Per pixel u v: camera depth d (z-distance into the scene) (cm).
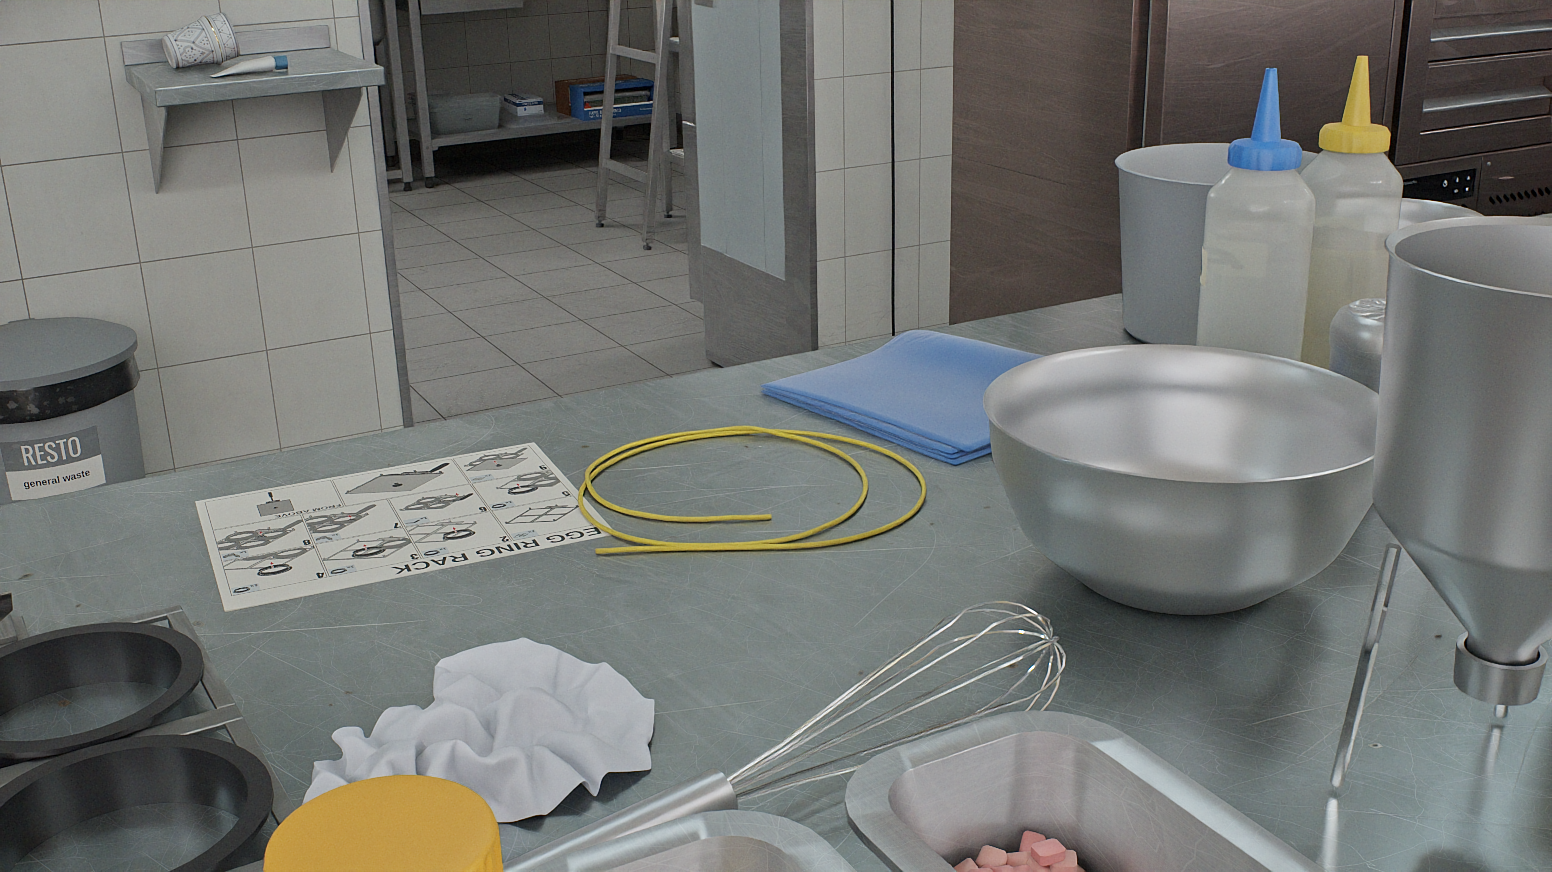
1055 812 53.5
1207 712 66.4
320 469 96.0
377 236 295.4
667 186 568.3
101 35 261.6
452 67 694.0
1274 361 82.5
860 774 51.0
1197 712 66.4
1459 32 328.5
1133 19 291.6
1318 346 100.9
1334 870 55.8
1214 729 65.1
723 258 386.8
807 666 71.2
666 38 505.6
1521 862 55.8
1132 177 111.8
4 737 66.7
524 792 60.1
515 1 631.5
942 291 363.4
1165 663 70.5
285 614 77.4
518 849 58.4
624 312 454.7
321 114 283.4
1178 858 49.0
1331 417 79.8
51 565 83.5
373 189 292.3
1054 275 327.7
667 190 568.7
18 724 67.7
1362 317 85.0
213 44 255.0
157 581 81.3
